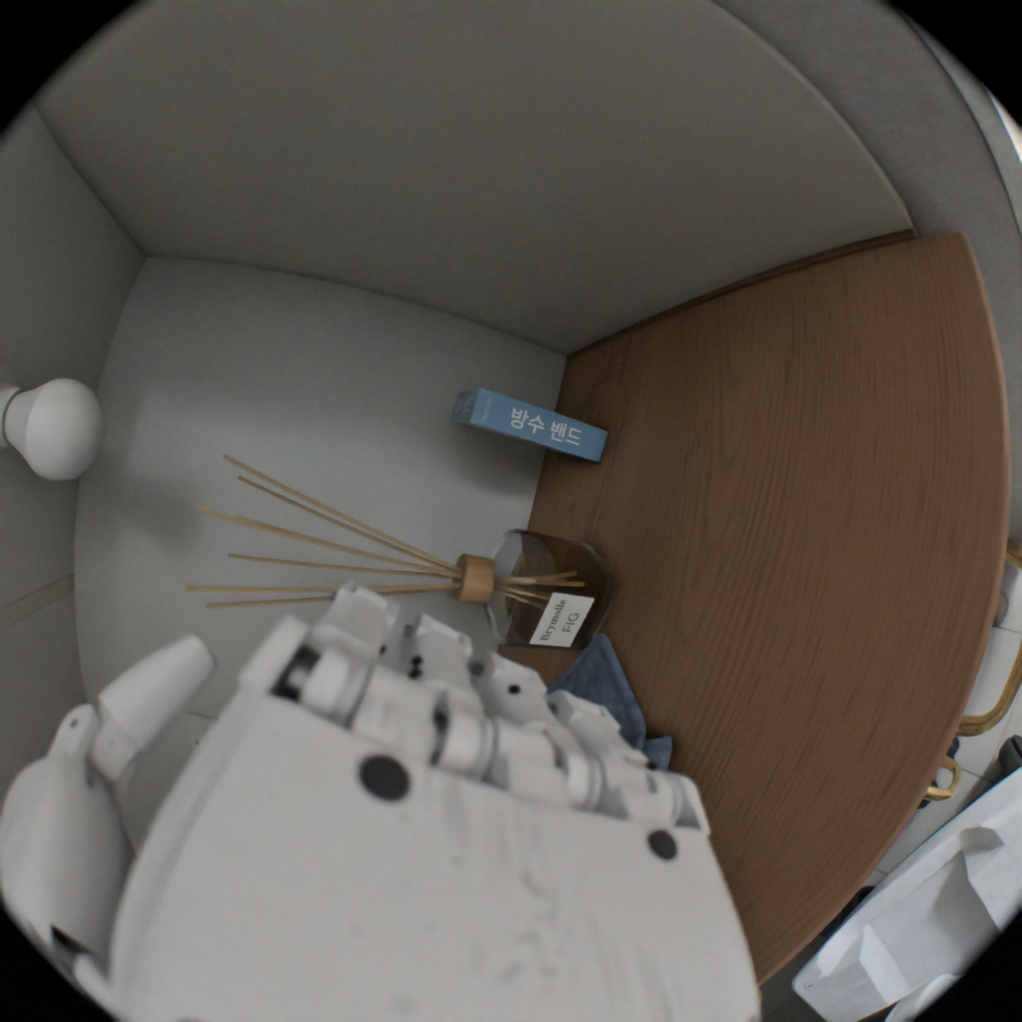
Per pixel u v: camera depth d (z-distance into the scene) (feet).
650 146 0.394
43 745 0.485
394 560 0.754
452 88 0.340
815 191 0.338
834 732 0.358
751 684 0.504
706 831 0.175
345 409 1.123
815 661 0.419
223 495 1.018
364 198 0.632
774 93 0.210
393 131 0.436
